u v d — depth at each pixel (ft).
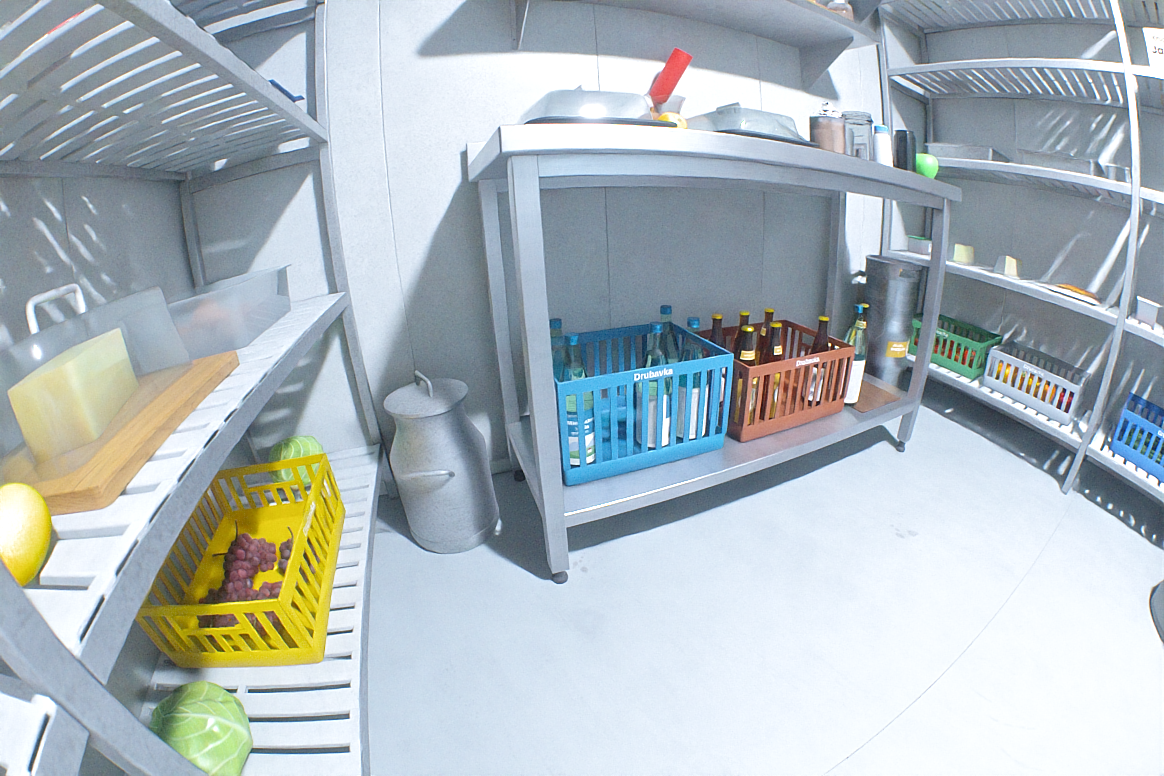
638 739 1.852
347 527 2.647
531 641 2.524
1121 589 1.445
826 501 3.513
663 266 4.139
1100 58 1.487
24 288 0.938
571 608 2.771
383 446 3.762
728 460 3.176
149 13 0.491
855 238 4.805
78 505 0.589
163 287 2.306
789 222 4.404
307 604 1.985
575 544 3.368
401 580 3.018
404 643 2.479
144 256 2.043
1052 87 2.229
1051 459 3.275
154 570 0.601
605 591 2.896
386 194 3.153
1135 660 0.882
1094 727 0.767
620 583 2.956
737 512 3.550
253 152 2.635
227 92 1.327
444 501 3.080
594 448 3.168
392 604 2.791
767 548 3.106
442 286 3.580
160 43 0.700
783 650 2.244
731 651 2.313
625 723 1.952
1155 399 1.995
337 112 2.763
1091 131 2.112
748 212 4.204
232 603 1.402
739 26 3.279
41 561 0.404
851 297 5.126
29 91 0.417
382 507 3.867
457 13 2.720
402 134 3.009
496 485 4.168
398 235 3.308
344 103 2.753
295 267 3.109
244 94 1.445
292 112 1.839
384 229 3.253
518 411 3.929
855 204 4.619
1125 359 2.419
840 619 2.358
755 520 3.426
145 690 1.240
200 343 1.798
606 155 2.038
